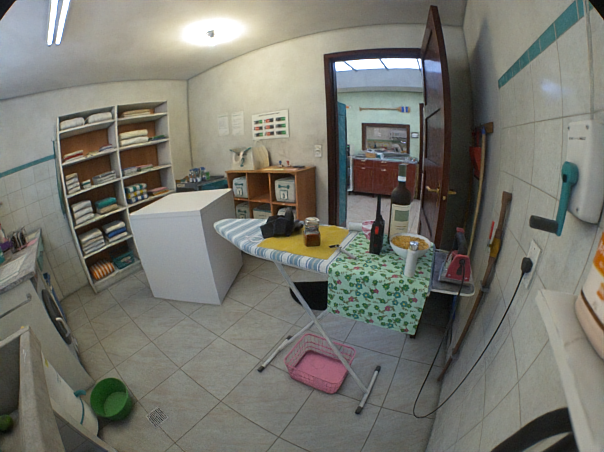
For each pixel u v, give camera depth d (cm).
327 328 167.3
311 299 198.9
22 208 121.6
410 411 96.3
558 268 29.5
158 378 117.3
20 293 57.6
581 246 21.5
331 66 191.7
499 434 27.3
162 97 258.0
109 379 95.9
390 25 143.6
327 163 230.3
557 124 27.7
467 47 116.0
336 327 167.7
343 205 305.1
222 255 205.5
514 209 63.0
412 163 441.0
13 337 30.2
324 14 137.7
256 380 125.5
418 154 463.1
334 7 124.6
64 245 178.8
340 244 91.7
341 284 75.9
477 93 117.3
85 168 189.2
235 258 238.9
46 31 45.3
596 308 9.3
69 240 184.7
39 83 90.1
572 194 20.9
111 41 100.6
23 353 27.5
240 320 177.3
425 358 129.7
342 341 154.2
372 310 73.5
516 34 34.5
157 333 156.6
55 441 16.0
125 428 75.8
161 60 182.3
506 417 28.8
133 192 230.0
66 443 34.4
